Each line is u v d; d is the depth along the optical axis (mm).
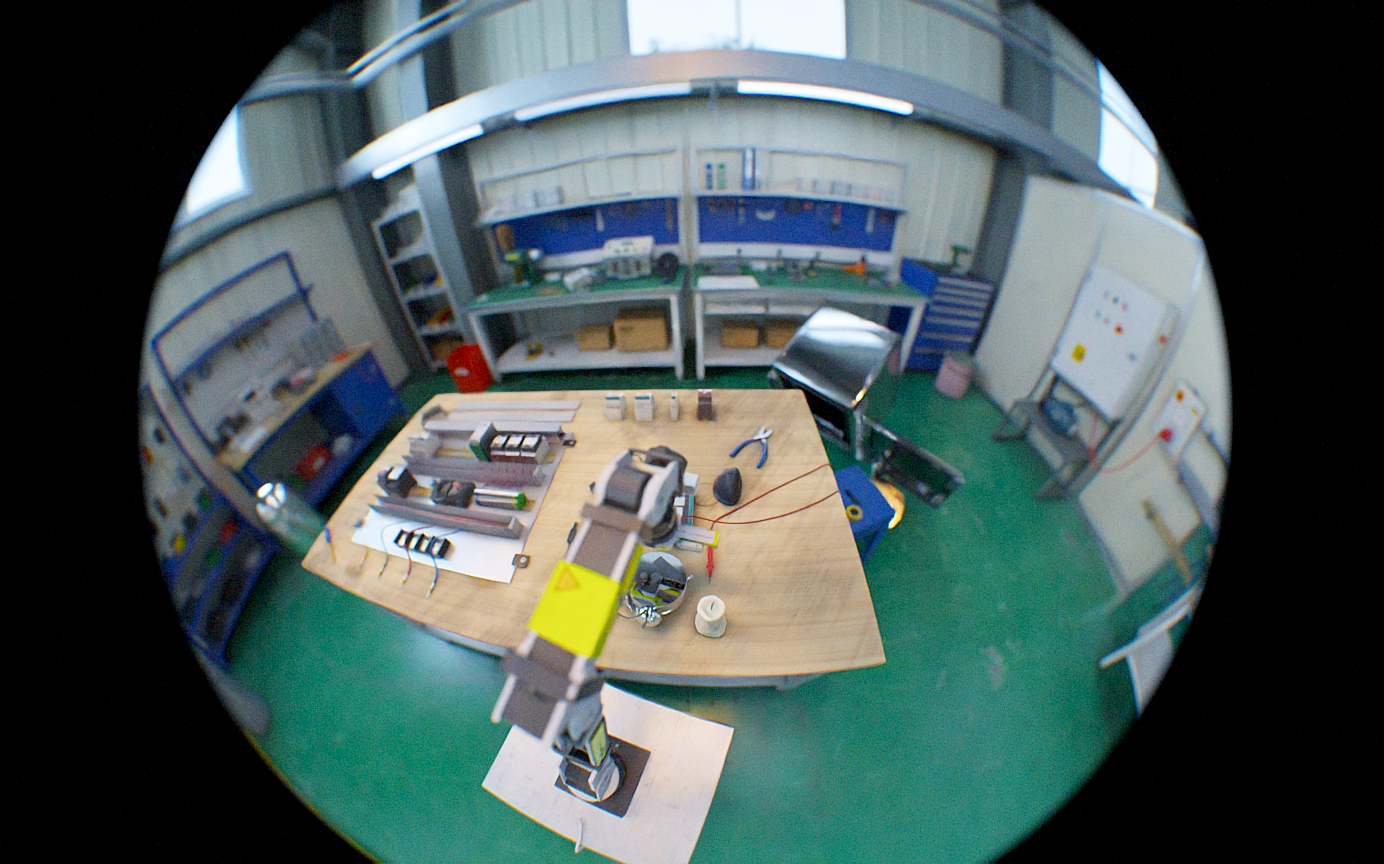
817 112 1849
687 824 316
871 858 399
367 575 589
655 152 2164
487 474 826
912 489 1558
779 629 536
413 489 825
